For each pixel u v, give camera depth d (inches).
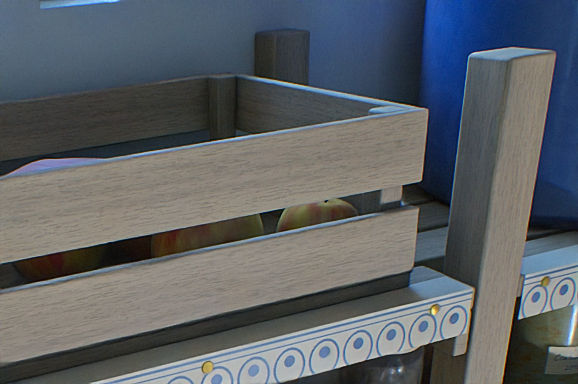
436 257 26.44
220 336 22.19
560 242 26.71
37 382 20.57
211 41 31.33
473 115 22.57
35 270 24.55
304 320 22.72
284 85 27.33
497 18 26.39
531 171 22.80
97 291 20.41
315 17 32.51
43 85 29.66
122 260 26.86
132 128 30.18
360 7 33.06
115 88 29.37
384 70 34.67
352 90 34.49
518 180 22.76
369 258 23.19
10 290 19.63
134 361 21.22
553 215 27.34
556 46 25.33
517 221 23.38
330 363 23.00
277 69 31.07
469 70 22.33
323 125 20.95
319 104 25.76
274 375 22.42
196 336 22.19
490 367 25.50
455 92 28.71
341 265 22.92
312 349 22.54
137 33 30.15
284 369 22.47
